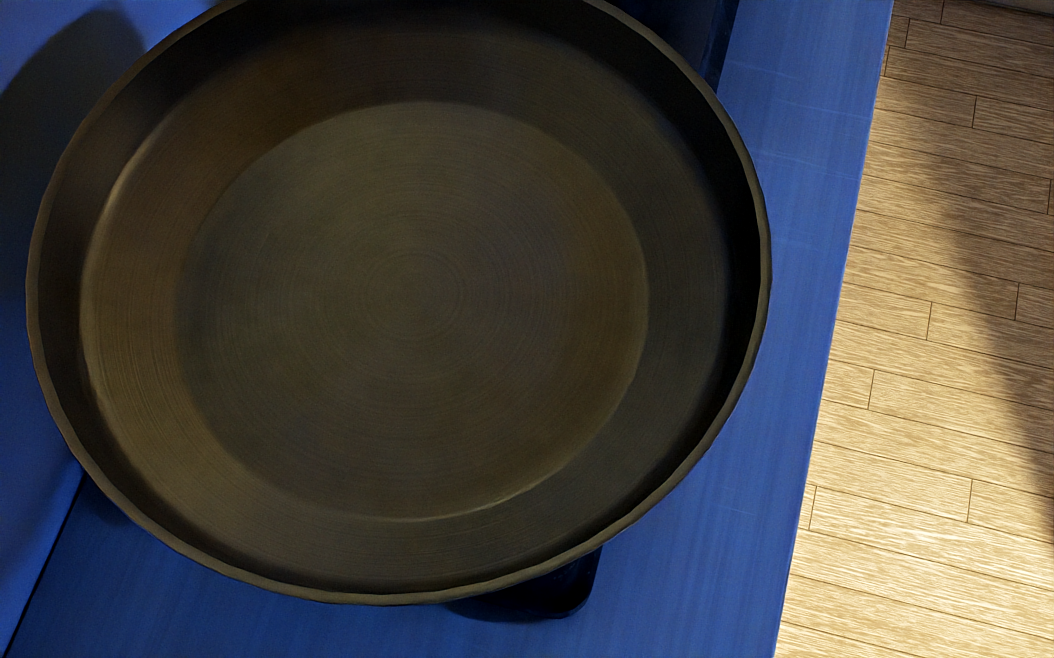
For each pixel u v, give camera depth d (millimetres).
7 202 415
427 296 380
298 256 386
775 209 570
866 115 593
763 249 350
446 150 403
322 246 388
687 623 488
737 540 502
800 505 509
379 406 364
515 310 378
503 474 355
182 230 388
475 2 404
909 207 3175
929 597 2740
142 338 368
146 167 387
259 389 367
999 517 2819
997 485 2852
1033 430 2911
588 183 398
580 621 488
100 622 488
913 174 3219
